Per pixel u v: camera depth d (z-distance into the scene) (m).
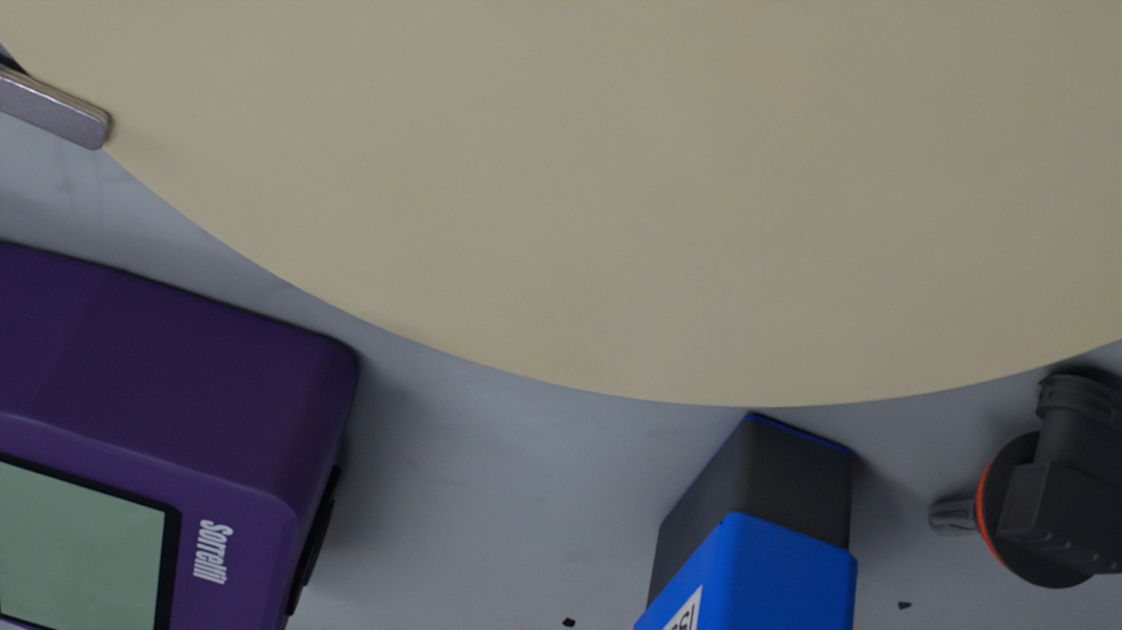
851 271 0.274
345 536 0.385
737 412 0.316
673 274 0.283
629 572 0.372
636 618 0.389
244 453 0.295
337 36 0.254
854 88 0.242
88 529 0.309
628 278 0.287
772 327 0.289
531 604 0.393
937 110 0.243
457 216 0.282
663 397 0.312
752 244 0.273
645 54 0.245
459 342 0.311
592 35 0.244
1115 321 0.271
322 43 0.256
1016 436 0.305
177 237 0.307
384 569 0.394
